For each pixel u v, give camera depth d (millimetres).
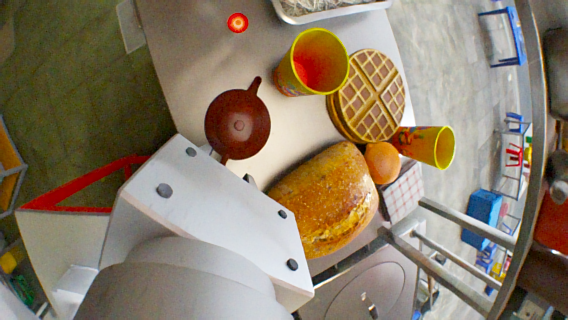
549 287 76
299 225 317
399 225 540
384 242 505
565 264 67
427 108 1377
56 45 698
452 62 1395
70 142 835
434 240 1706
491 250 1961
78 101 815
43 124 756
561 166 70
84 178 492
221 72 327
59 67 735
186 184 81
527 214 103
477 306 191
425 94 1353
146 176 67
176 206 68
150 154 979
